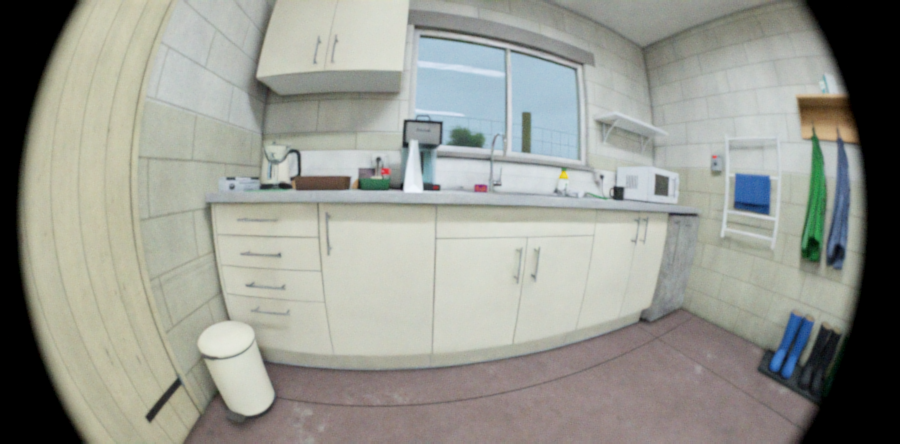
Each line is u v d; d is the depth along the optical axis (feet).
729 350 2.498
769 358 1.450
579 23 5.060
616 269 3.989
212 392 2.048
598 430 2.122
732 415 1.119
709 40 2.993
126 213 1.151
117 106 0.799
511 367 3.762
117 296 0.912
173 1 0.927
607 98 5.501
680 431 1.501
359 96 4.480
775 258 2.076
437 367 3.794
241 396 1.948
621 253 3.960
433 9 4.421
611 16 4.627
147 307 1.330
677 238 3.996
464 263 3.384
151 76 1.159
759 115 2.244
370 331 3.282
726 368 2.107
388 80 3.977
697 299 4.339
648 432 1.767
